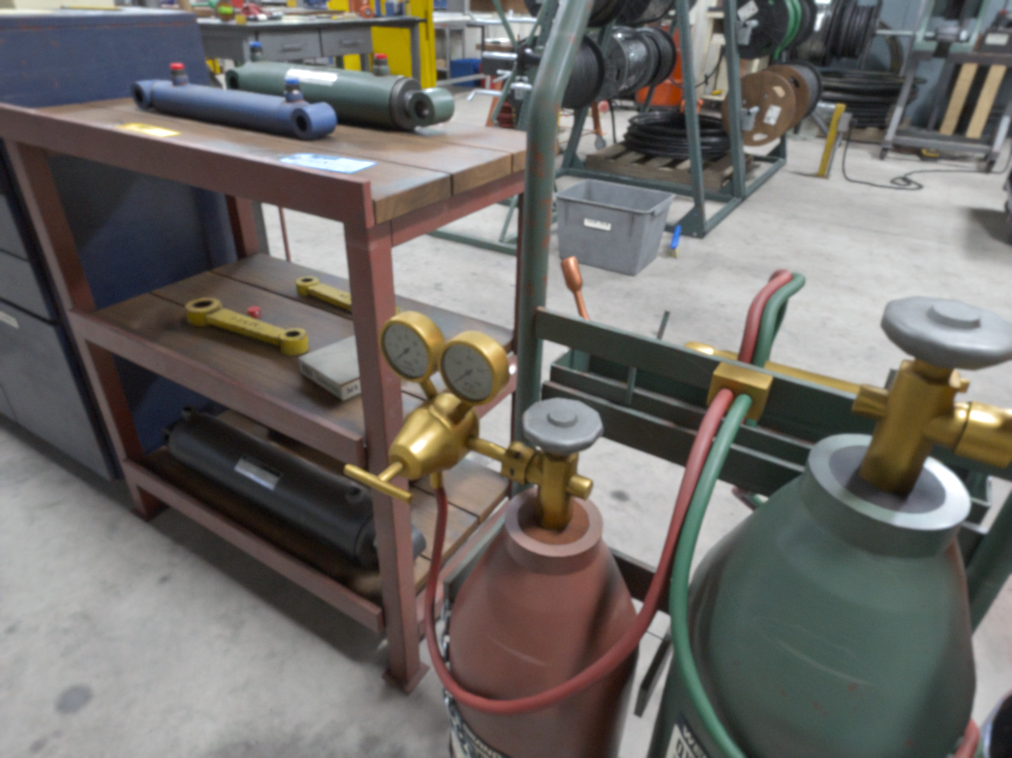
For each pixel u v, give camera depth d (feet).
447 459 1.744
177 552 4.653
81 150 3.099
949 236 11.158
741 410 1.549
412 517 4.269
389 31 16.505
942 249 10.577
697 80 22.890
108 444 4.784
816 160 15.999
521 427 2.181
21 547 4.662
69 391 4.564
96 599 4.288
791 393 1.621
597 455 5.723
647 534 4.908
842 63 20.431
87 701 3.685
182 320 4.050
